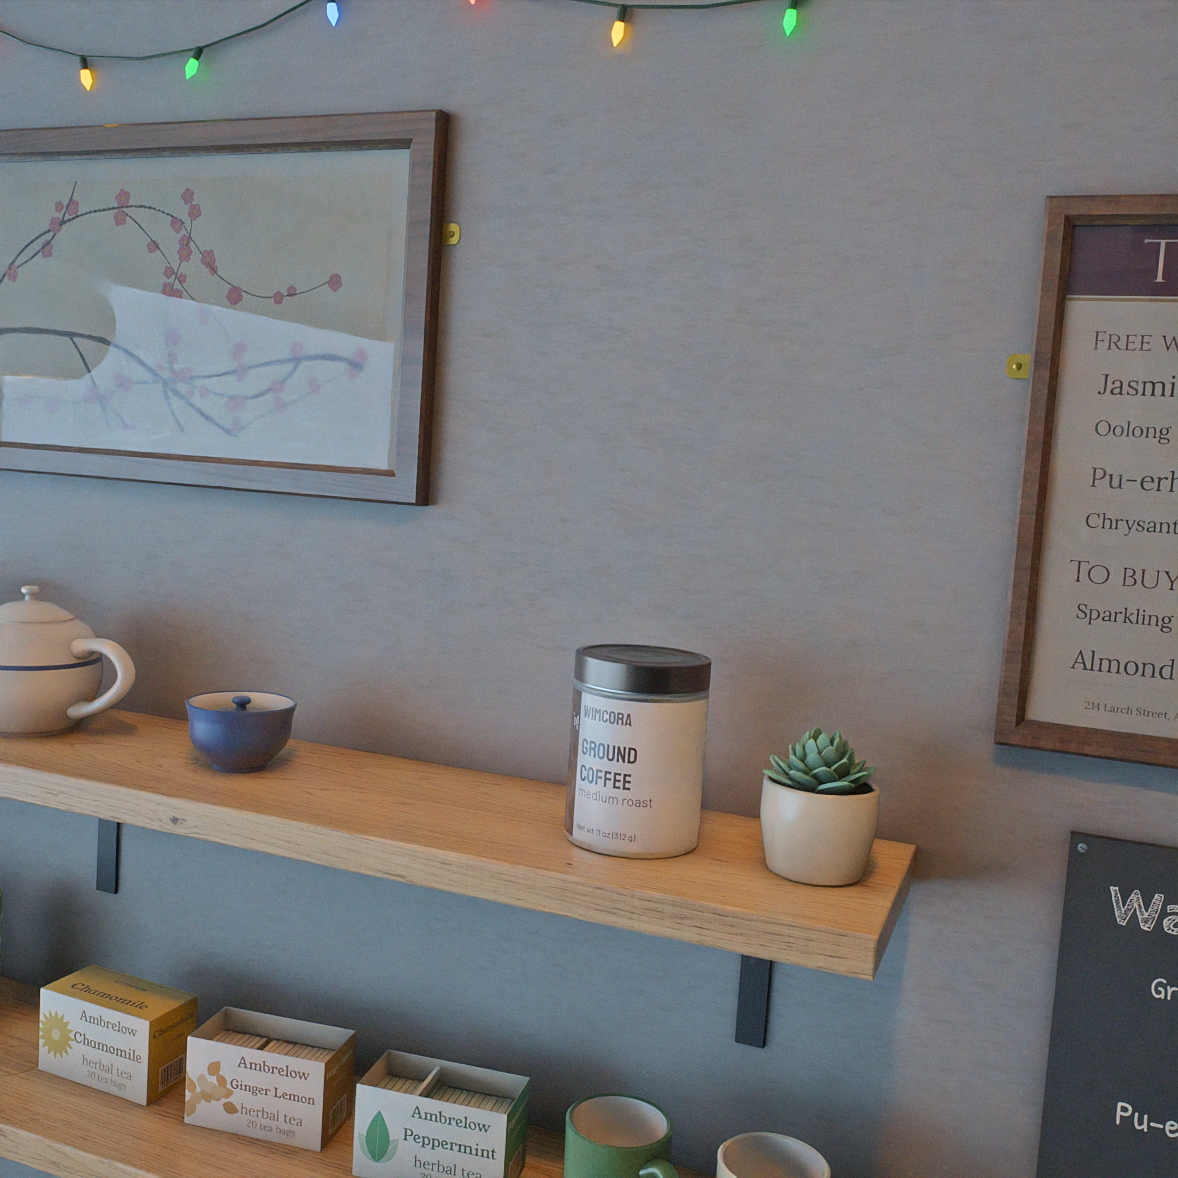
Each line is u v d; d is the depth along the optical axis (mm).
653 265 1037
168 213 1207
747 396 1014
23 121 1277
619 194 1045
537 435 1085
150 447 1232
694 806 922
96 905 1302
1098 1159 939
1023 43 922
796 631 1011
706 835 972
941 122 947
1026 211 928
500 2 1074
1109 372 907
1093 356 910
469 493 1113
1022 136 926
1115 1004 928
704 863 903
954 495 959
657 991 1074
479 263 1096
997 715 940
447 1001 1152
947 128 945
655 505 1049
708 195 1017
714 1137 1063
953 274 950
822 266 986
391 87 1118
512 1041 1130
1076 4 907
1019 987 963
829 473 994
